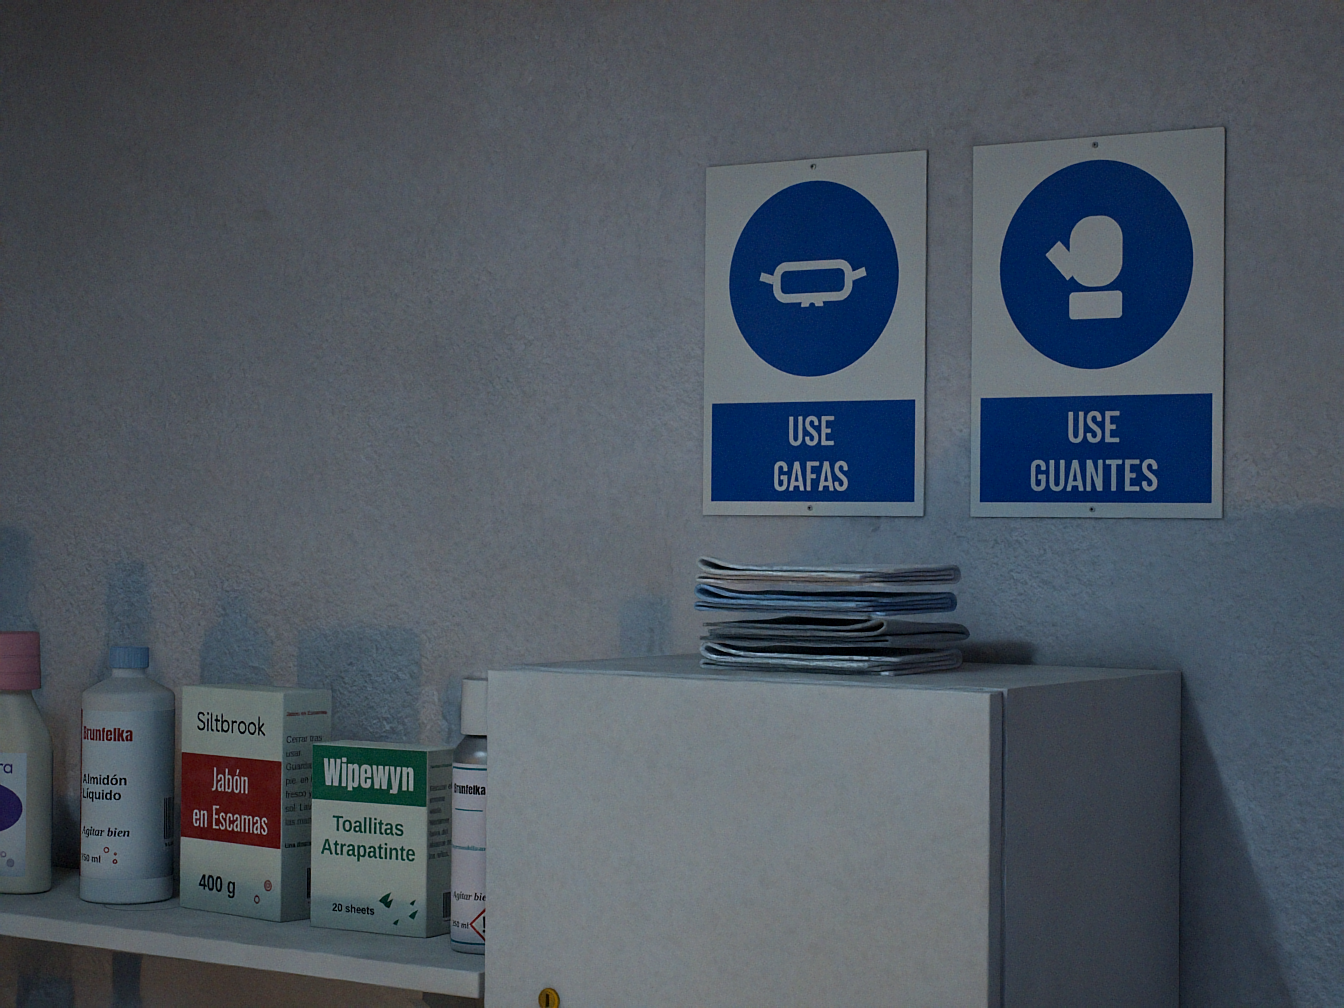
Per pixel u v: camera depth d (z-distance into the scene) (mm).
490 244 2284
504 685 1891
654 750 1819
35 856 2367
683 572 2169
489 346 2283
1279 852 1886
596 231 2223
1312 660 1876
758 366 2130
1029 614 1997
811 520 2103
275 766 2218
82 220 2557
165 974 2479
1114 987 1831
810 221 2105
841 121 2094
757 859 1772
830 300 2094
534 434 2255
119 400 2525
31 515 2588
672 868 1809
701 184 2166
